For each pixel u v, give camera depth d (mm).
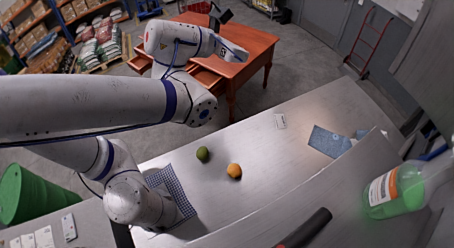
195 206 717
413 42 202
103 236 619
